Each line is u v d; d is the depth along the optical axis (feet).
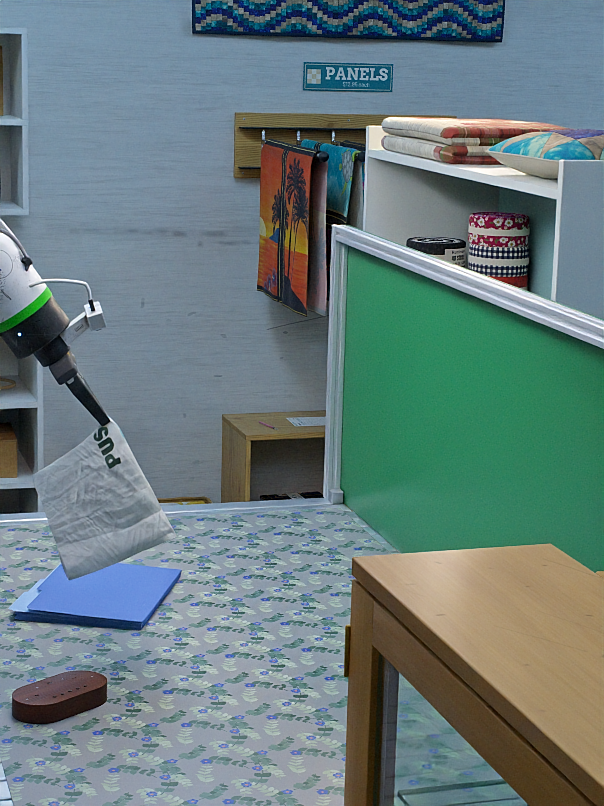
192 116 19.512
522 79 20.642
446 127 11.140
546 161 9.751
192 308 19.996
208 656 9.096
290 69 19.743
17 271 8.323
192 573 10.482
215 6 19.250
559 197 9.412
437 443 10.333
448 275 9.854
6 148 18.915
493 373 9.454
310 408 20.714
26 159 18.079
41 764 7.703
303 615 9.783
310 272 18.396
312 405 20.714
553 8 20.568
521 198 12.382
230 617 9.713
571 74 20.822
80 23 18.909
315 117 19.881
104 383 19.866
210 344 20.156
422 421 10.572
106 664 8.939
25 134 18.020
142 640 9.306
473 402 9.752
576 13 20.672
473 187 12.692
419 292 10.546
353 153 17.800
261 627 9.565
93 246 19.484
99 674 8.533
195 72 19.415
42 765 7.693
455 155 11.053
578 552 8.483
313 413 20.518
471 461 9.812
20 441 19.520
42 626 9.478
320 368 20.643
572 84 20.854
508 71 20.565
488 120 12.136
